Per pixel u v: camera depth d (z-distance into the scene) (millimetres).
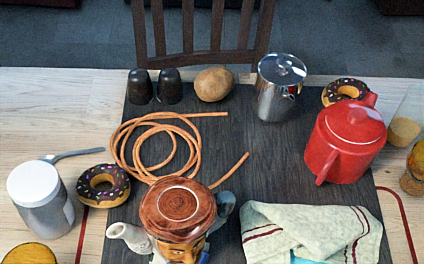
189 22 1209
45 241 763
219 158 853
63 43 2197
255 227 736
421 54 2142
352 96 920
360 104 772
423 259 740
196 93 899
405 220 779
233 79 904
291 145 869
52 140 881
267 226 742
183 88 953
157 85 905
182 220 608
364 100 811
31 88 959
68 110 924
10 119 912
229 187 817
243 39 1271
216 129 891
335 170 787
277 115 872
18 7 2359
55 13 2327
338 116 756
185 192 632
